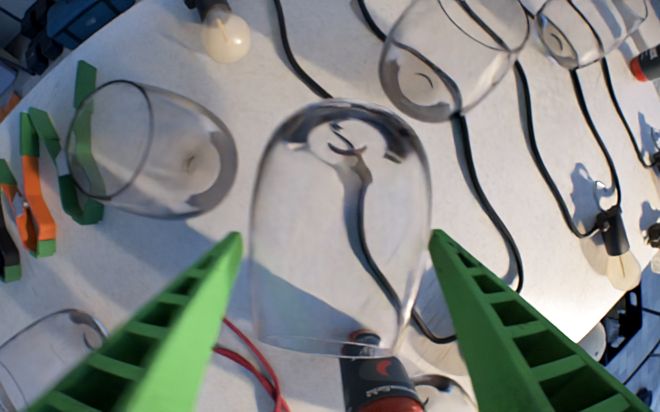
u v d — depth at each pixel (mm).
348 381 143
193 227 208
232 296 208
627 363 981
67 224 204
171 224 208
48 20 745
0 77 827
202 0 182
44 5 798
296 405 206
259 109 213
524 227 217
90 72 198
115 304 203
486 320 51
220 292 75
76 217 183
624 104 227
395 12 219
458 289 68
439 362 211
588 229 220
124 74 210
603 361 702
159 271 206
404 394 115
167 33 212
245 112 212
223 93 212
